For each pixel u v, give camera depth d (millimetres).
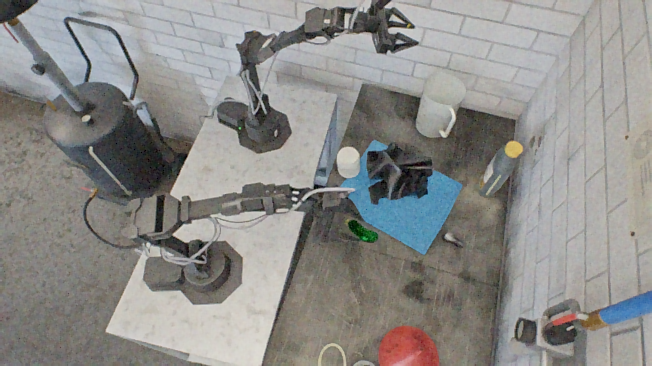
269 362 1117
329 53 1565
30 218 2300
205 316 1235
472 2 1217
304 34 1042
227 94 1668
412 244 1283
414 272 1244
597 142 876
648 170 672
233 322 1227
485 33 1291
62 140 1778
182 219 903
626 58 848
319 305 1193
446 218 1333
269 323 1227
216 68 1850
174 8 1610
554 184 1044
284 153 1528
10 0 1222
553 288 896
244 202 909
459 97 1405
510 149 1193
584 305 756
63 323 2022
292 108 1634
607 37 965
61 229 2269
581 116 992
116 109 1853
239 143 1538
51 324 2019
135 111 1861
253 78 1320
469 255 1271
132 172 2065
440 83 1430
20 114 2665
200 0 1533
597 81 955
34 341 1979
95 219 2300
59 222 2289
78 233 2258
